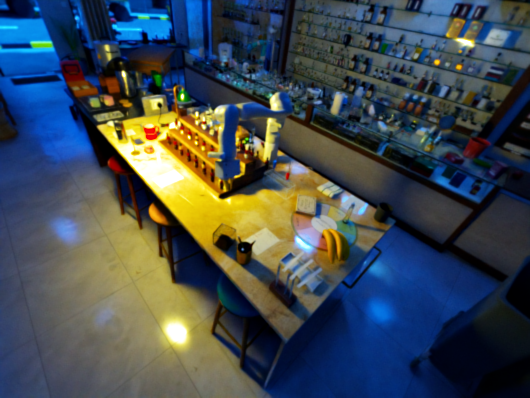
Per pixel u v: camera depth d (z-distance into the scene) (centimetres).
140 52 350.5
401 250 246.3
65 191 256.9
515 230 201.5
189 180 148.6
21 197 243.6
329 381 154.6
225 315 178.4
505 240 209.0
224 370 152.9
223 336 167.6
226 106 92.9
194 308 179.8
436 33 298.6
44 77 496.9
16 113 372.0
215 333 168.5
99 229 224.5
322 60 416.3
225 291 124.8
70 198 250.0
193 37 596.5
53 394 135.6
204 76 428.5
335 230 122.0
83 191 259.9
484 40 272.1
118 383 142.3
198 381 147.2
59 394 135.9
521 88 248.2
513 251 207.9
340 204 147.2
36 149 307.6
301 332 121.0
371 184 276.8
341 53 380.6
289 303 92.9
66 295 176.7
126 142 172.9
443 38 295.8
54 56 615.9
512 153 291.0
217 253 110.5
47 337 155.7
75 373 143.6
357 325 183.6
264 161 172.1
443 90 297.0
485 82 284.2
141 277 193.6
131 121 199.0
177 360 154.1
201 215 127.4
